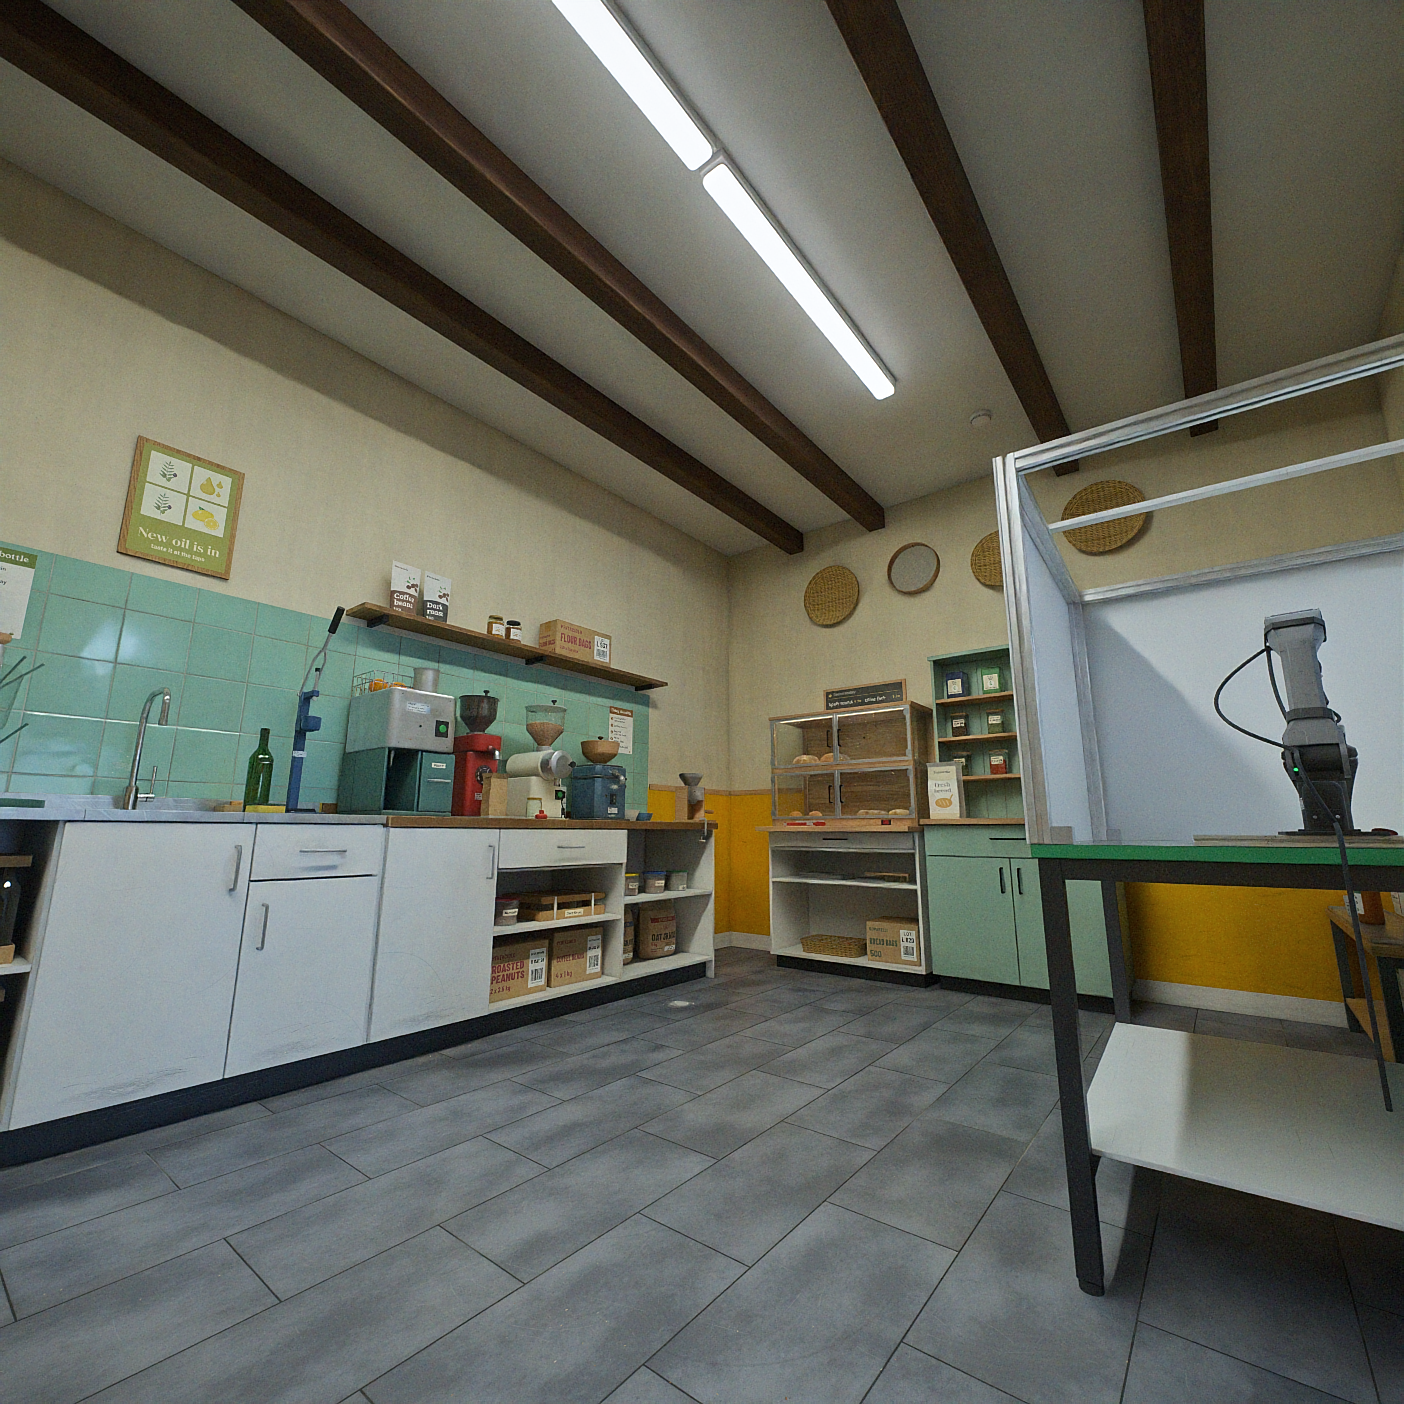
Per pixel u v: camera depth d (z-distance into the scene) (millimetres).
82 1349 1062
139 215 2446
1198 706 2143
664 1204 1481
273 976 2070
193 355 2610
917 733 4213
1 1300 1172
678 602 4862
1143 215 2433
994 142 2178
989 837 3440
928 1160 1684
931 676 4050
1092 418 3624
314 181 2316
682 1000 3276
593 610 4170
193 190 2350
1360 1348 1073
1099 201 2380
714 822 3929
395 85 1912
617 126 2132
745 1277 1239
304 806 2719
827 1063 2389
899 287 2758
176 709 2430
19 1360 1040
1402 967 1909
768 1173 1617
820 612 4809
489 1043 2602
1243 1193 1534
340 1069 2250
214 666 2538
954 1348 1070
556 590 3948
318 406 2970
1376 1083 1588
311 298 2824
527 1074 2271
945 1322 1127
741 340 3058
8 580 2123
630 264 2650
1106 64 1956
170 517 2475
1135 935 3367
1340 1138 1301
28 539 2177
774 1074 2278
